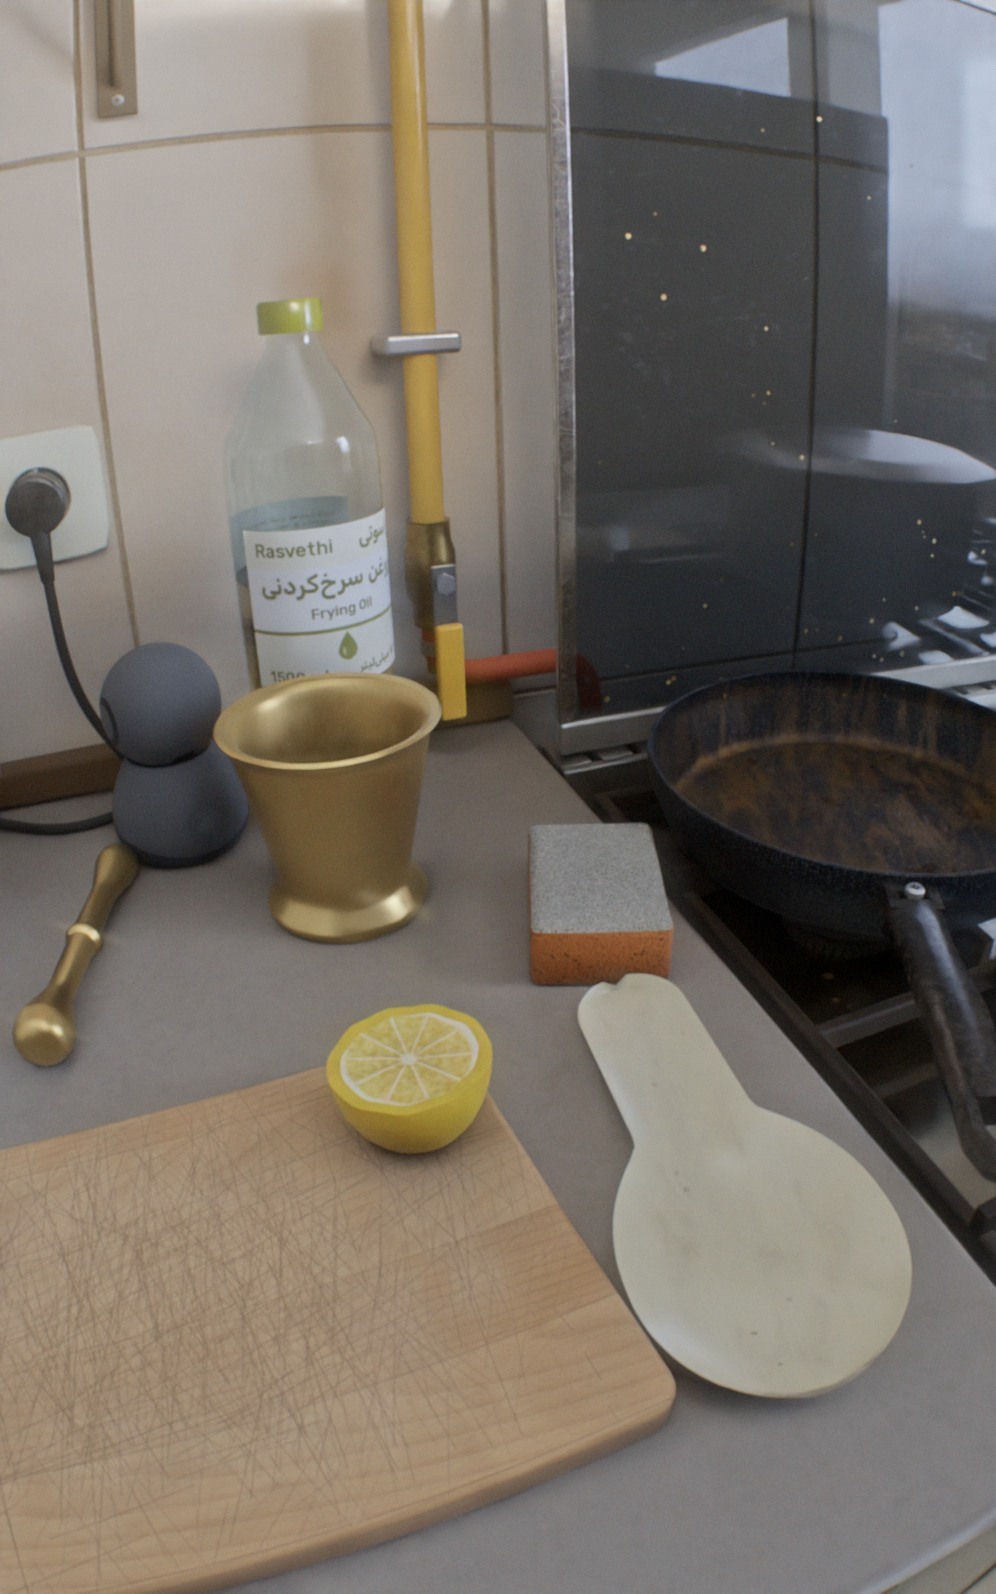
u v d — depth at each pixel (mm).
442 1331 280
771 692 665
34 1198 322
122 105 454
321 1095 373
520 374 618
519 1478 238
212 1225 316
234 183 504
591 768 646
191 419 566
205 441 575
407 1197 329
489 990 454
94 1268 297
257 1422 250
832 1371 260
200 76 464
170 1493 227
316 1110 366
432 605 612
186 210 503
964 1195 386
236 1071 410
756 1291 298
